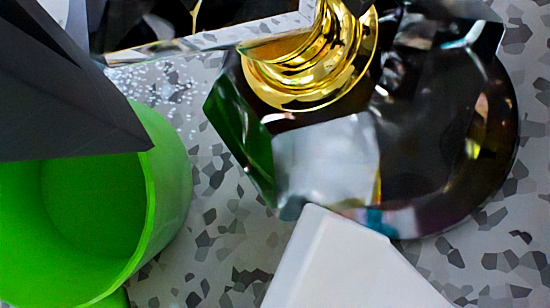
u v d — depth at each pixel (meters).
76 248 0.206
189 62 0.214
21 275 0.184
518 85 0.170
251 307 0.185
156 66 0.220
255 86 0.128
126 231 0.203
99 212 0.204
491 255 0.163
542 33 0.171
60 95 0.075
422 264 0.169
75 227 0.207
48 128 0.079
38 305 0.173
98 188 0.204
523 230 0.161
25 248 0.193
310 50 0.117
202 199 0.200
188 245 0.199
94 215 0.205
